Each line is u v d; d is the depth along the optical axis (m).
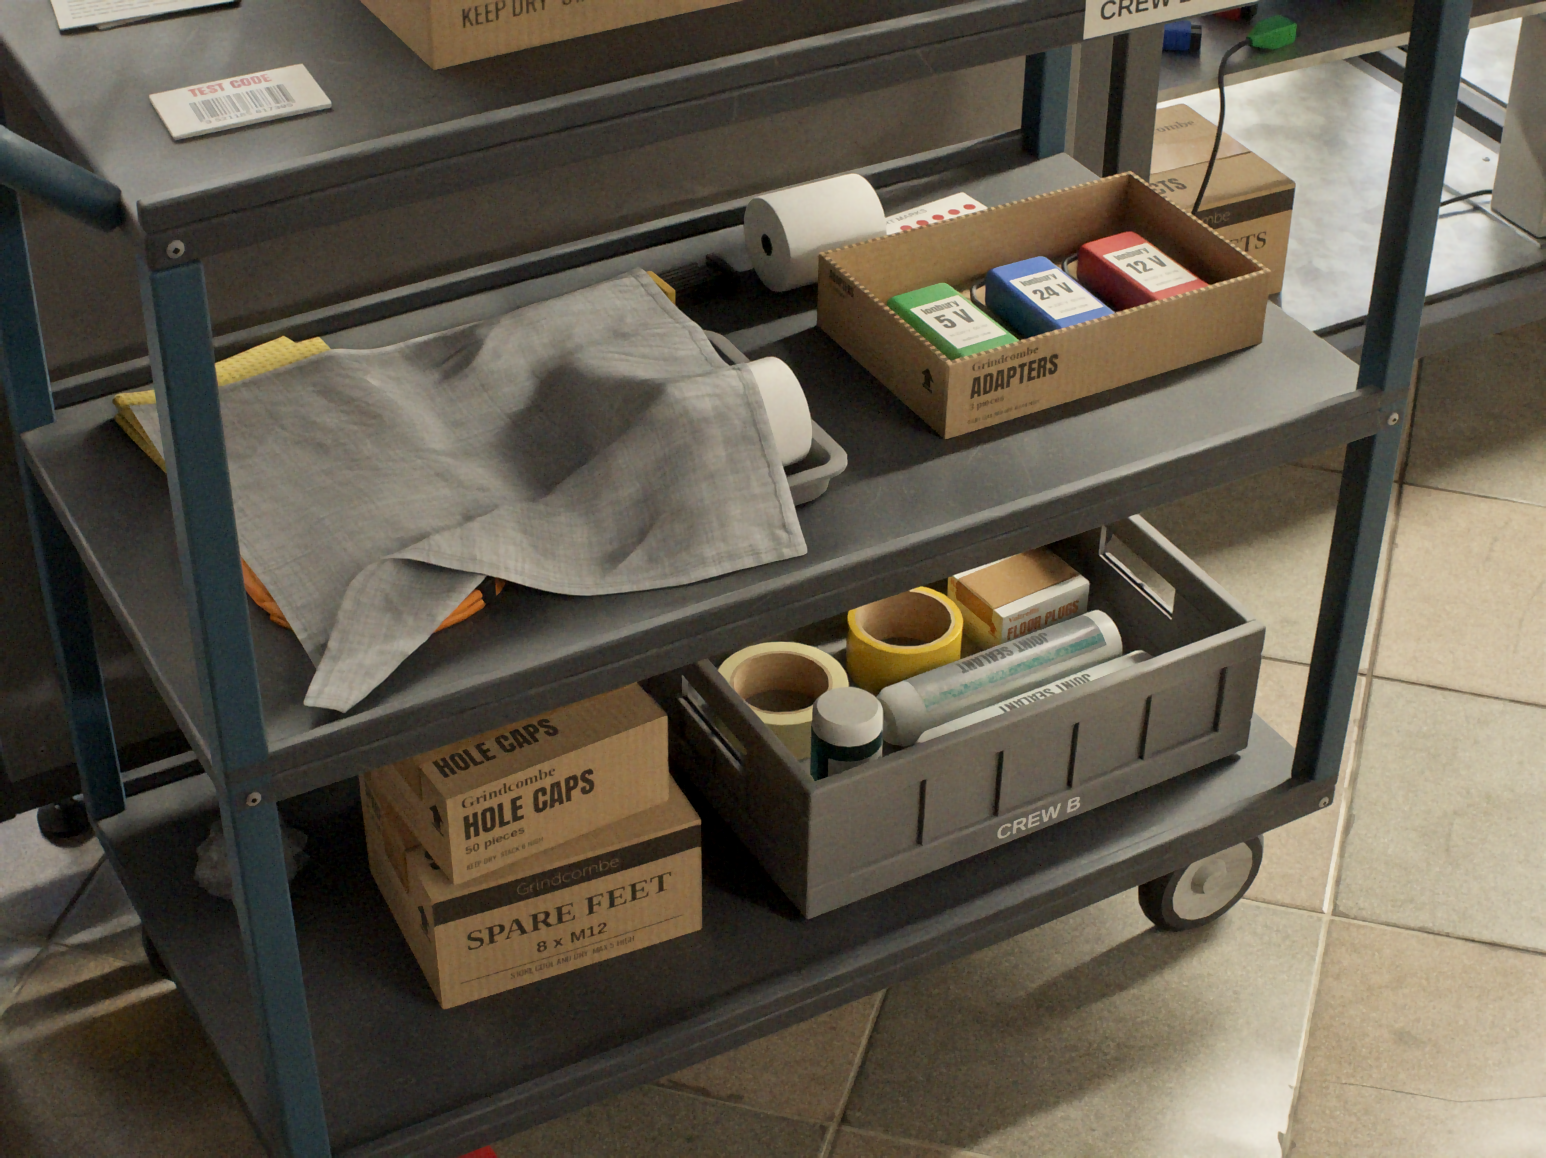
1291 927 2.140
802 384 1.813
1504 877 2.189
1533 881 2.185
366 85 1.382
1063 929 2.138
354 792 2.008
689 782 2.023
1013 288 1.853
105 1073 1.992
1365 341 1.788
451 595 1.580
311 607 1.579
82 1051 2.008
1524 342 2.893
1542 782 2.288
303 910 1.902
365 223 1.937
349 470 1.692
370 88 1.379
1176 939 2.129
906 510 1.694
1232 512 2.617
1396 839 2.227
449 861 1.761
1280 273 2.664
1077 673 2.050
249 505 1.662
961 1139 1.955
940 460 1.740
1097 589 2.164
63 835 2.202
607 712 1.794
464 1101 1.756
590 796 1.793
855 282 1.808
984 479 1.723
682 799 1.845
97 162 1.312
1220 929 2.138
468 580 1.590
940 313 1.822
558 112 1.331
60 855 2.191
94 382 1.786
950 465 1.736
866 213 1.890
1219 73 2.357
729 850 1.961
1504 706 2.373
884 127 2.135
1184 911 2.106
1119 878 1.945
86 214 1.275
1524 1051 2.026
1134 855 1.939
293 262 1.924
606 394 1.727
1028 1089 1.996
